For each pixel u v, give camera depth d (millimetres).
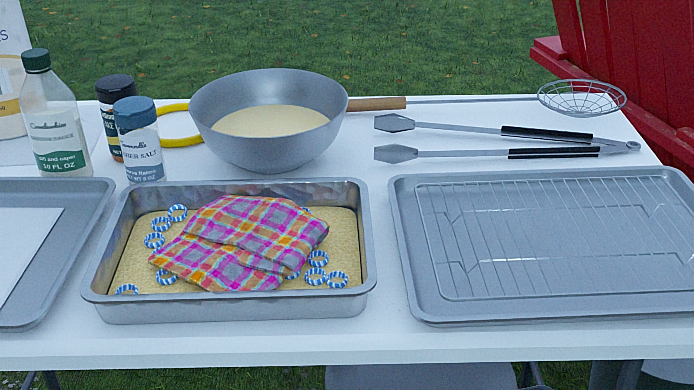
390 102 1146
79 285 803
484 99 1149
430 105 1192
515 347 732
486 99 1148
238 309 735
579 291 784
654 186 966
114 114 913
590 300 771
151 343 730
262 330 740
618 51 1604
